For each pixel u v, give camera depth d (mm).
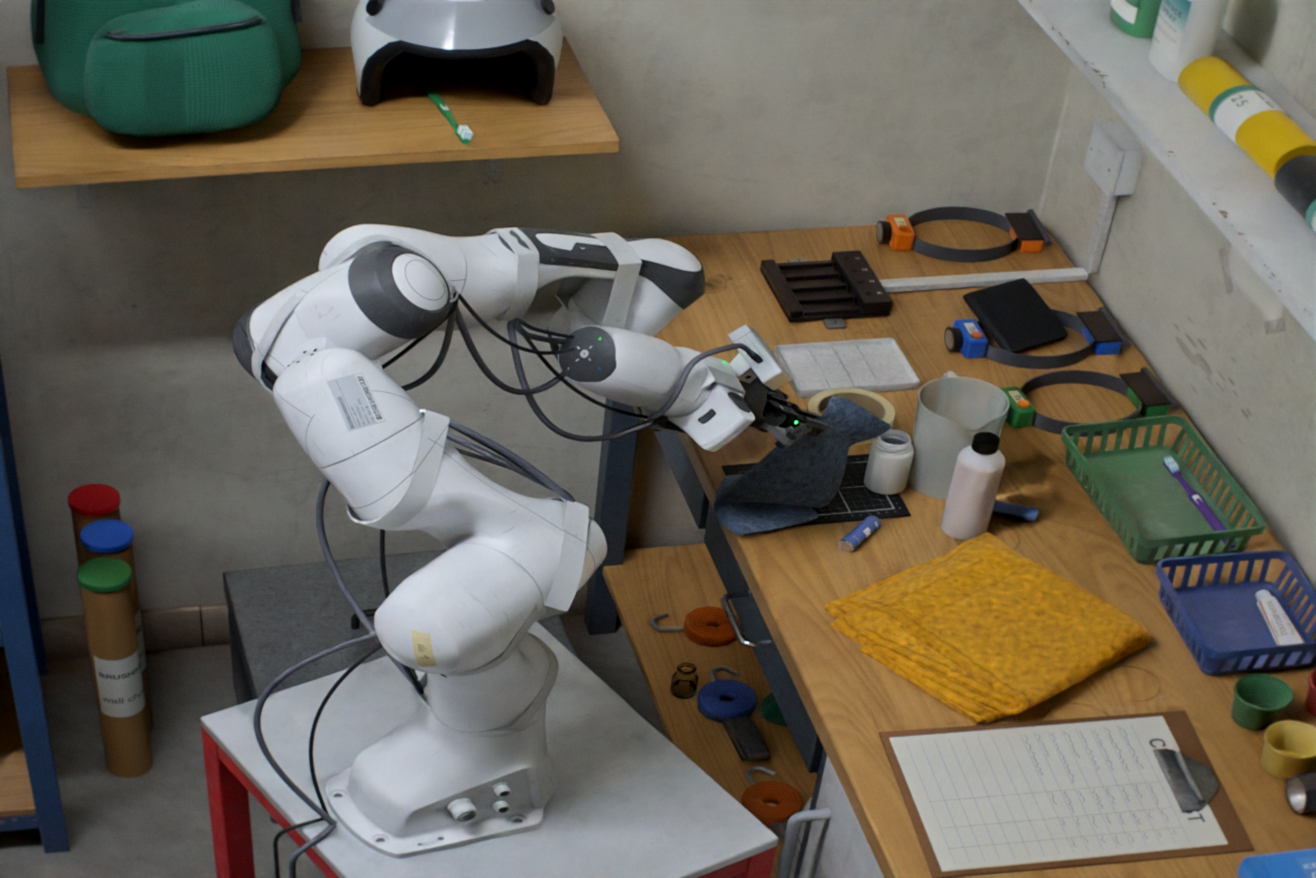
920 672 2584
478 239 2431
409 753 2395
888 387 3038
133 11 2646
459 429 2238
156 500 3520
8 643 3035
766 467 2771
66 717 3604
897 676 2605
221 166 2754
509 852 2409
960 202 3413
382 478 2198
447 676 2287
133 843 3399
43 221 3110
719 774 3361
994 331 3130
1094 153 3164
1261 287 2839
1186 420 2939
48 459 3417
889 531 2813
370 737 2534
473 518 2245
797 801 3303
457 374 3460
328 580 3500
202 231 3177
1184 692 2608
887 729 2535
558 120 2878
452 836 2411
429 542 3702
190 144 2783
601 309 2558
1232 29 2819
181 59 2653
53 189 3076
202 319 3288
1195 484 2915
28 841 3386
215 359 3345
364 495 2210
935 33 3182
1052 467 2935
